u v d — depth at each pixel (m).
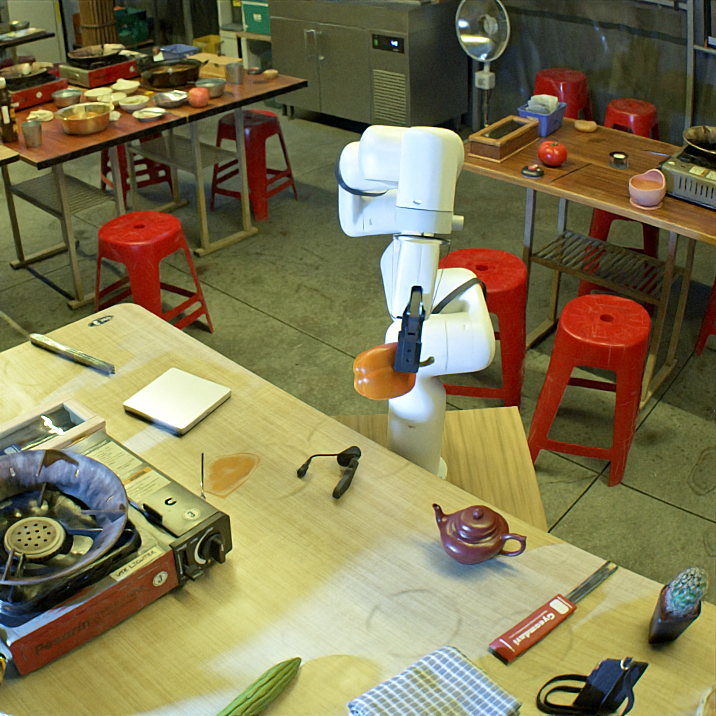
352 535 1.104
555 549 0.984
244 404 1.447
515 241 3.531
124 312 1.809
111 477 1.086
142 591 0.992
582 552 0.960
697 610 0.687
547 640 0.822
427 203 1.009
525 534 1.031
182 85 3.608
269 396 1.461
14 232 3.790
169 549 1.012
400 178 1.043
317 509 1.169
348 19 4.760
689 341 2.547
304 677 0.867
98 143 3.013
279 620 0.969
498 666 0.807
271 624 0.964
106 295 3.482
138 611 1.011
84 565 0.923
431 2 4.586
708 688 0.584
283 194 4.349
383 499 1.167
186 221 4.151
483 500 1.239
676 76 3.710
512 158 2.452
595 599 0.861
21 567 0.967
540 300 3.030
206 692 0.863
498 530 0.987
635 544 1.728
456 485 1.289
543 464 2.159
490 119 4.903
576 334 1.985
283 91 3.492
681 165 2.009
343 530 1.117
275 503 1.194
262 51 6.078
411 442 1.259
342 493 1.184
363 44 4.726
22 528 1.054
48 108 3.561
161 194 4.529
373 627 0.929
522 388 2.530
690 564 1.551
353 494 1.188
